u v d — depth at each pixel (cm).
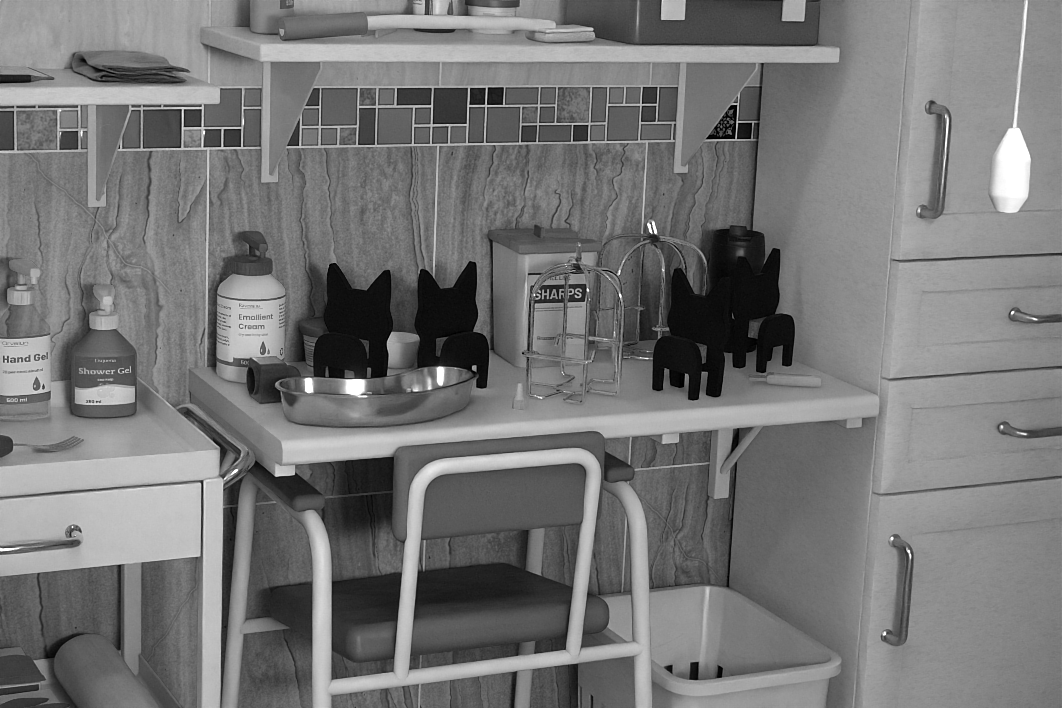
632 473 260.5
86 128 253.0
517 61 249.7
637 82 283.1
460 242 277.1
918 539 274.7
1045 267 273.1
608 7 261.9
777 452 291.0
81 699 247.3
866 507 272.3
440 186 274.1
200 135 259.1
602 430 250.3
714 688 264.6
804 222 281.7
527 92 276.5
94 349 249.4
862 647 275.1
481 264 279.1
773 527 293.0
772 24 264.9
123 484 225.6
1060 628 288.5
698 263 293.1
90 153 253.5
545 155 279.6
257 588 275.4
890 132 263.0
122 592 264.1
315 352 256.1
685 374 273.4
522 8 273.7
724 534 304.8
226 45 247.0
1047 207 272.0
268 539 274.6
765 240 290.8
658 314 292.2
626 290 289.2
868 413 266.2
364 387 245.8
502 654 293.3
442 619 248.4
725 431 298.5
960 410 273.1
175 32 255.1
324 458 235.8
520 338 271.5
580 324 273.6
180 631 272.1
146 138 256.3
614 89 281.8
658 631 298.5
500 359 277.1
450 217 275.7
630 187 286.0
